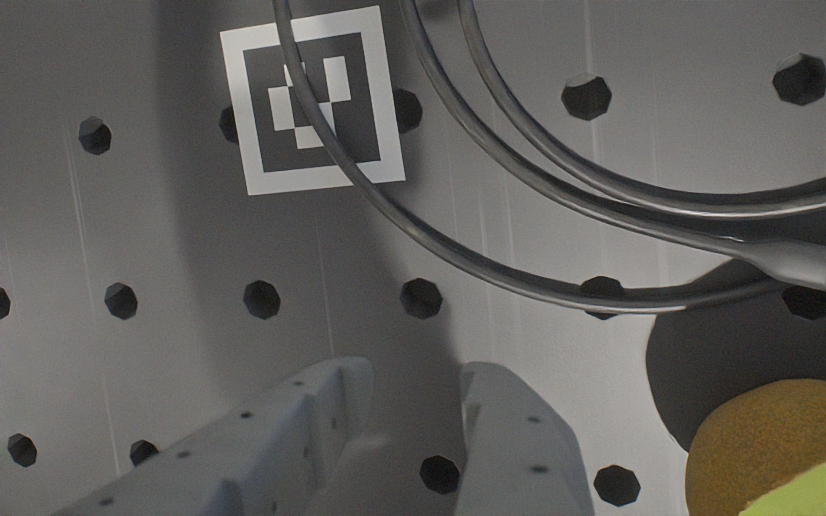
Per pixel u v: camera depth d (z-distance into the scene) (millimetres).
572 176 184
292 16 197
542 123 184
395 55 191
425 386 202
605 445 192
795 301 185
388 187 197
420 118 204
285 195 205
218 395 220
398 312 201
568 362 191
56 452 240
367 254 201
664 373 185
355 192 199
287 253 208
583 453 193
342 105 196
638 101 177
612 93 178
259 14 199
